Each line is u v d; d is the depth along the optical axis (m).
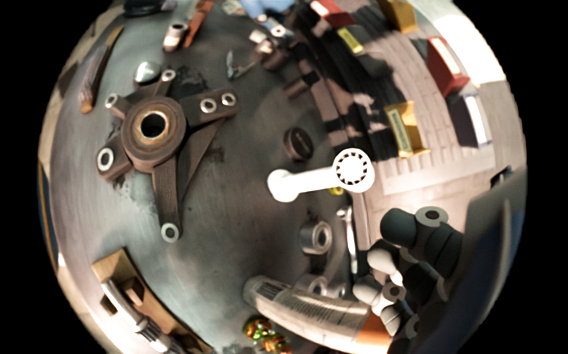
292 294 0.166
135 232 0.130
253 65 0.334
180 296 0.145
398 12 0.117
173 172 0.160
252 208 0.266
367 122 0.411
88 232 0.066
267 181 0.299
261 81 0.342
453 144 0.218
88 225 0.069
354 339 0.072
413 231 0.060
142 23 0.097
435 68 0.153
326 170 0.252
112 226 0.104
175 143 0.156
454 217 0.239
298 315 0.129
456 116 0.162
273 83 0.371
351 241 0.446
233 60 0.292
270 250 0.271
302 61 0.492
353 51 0.237
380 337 0.058
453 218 0.242
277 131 0.343
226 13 0.298
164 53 0.170
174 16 0.163
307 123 0.432
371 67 0.282
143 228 0.140
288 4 0.159
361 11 0.245
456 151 0.211
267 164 0.306
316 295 0.157
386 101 0.348
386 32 0.240
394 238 0.071
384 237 0.078
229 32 0.296
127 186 0.133
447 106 0.202
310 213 0.364
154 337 0.054
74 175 0.056
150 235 0.145
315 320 0.113
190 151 0.184
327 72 0.463
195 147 0.189
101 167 0.084
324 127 0.497
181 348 0.072
